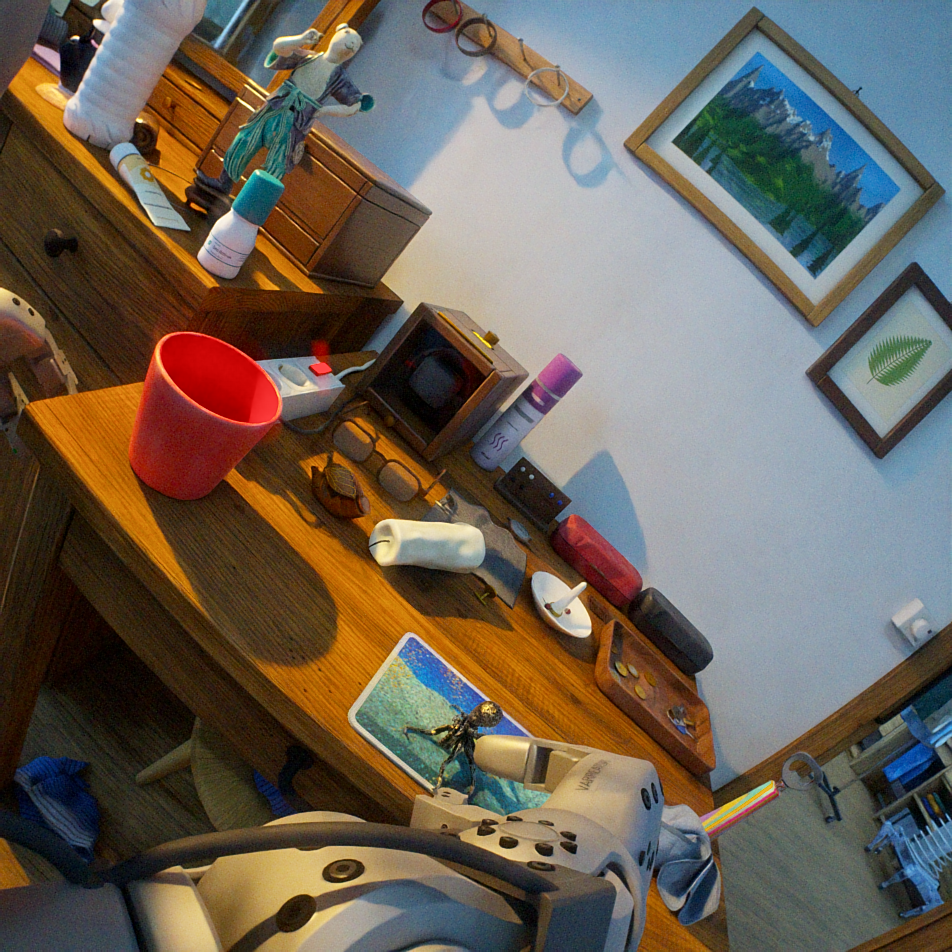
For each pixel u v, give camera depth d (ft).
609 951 0.323
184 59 2.916
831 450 2.750
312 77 1.633
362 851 0.297
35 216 1.649
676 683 2.499
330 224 2.083
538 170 2.705
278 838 0.243
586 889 0.310
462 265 2.950
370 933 0.235
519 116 2.637
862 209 2.335
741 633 3.166
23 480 2.035
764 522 2.953
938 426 2.554
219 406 1.439
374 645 1.452
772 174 2.405
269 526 1.495
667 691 2.479
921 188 2.215
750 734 3.343
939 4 1.910
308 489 1.748
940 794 11.139
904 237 2.338
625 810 0.551
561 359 2.689
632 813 0.550
